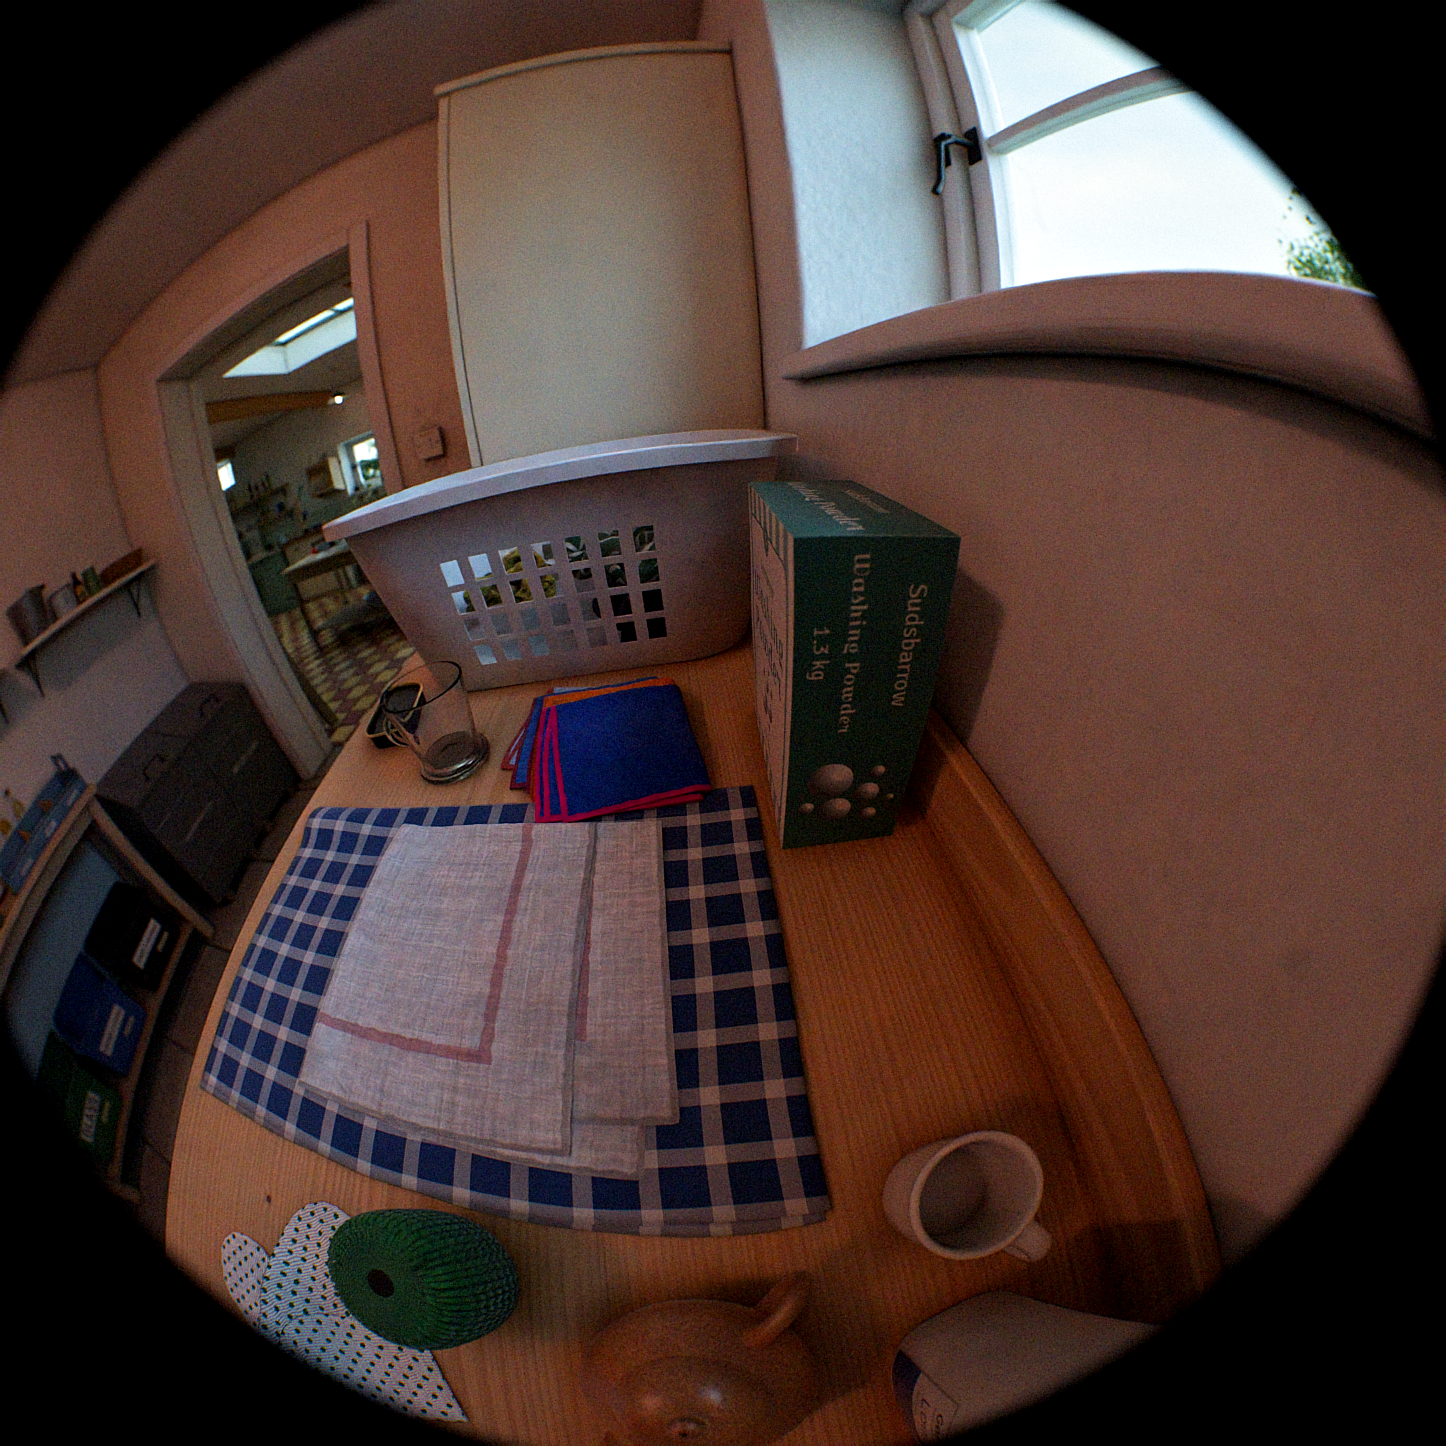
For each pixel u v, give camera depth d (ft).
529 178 1.259
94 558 2.192
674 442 2.128
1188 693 0.371
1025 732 0.734
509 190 1.284
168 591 3.484
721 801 1.168
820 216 1.138
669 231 1.587
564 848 1.049
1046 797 0.679
